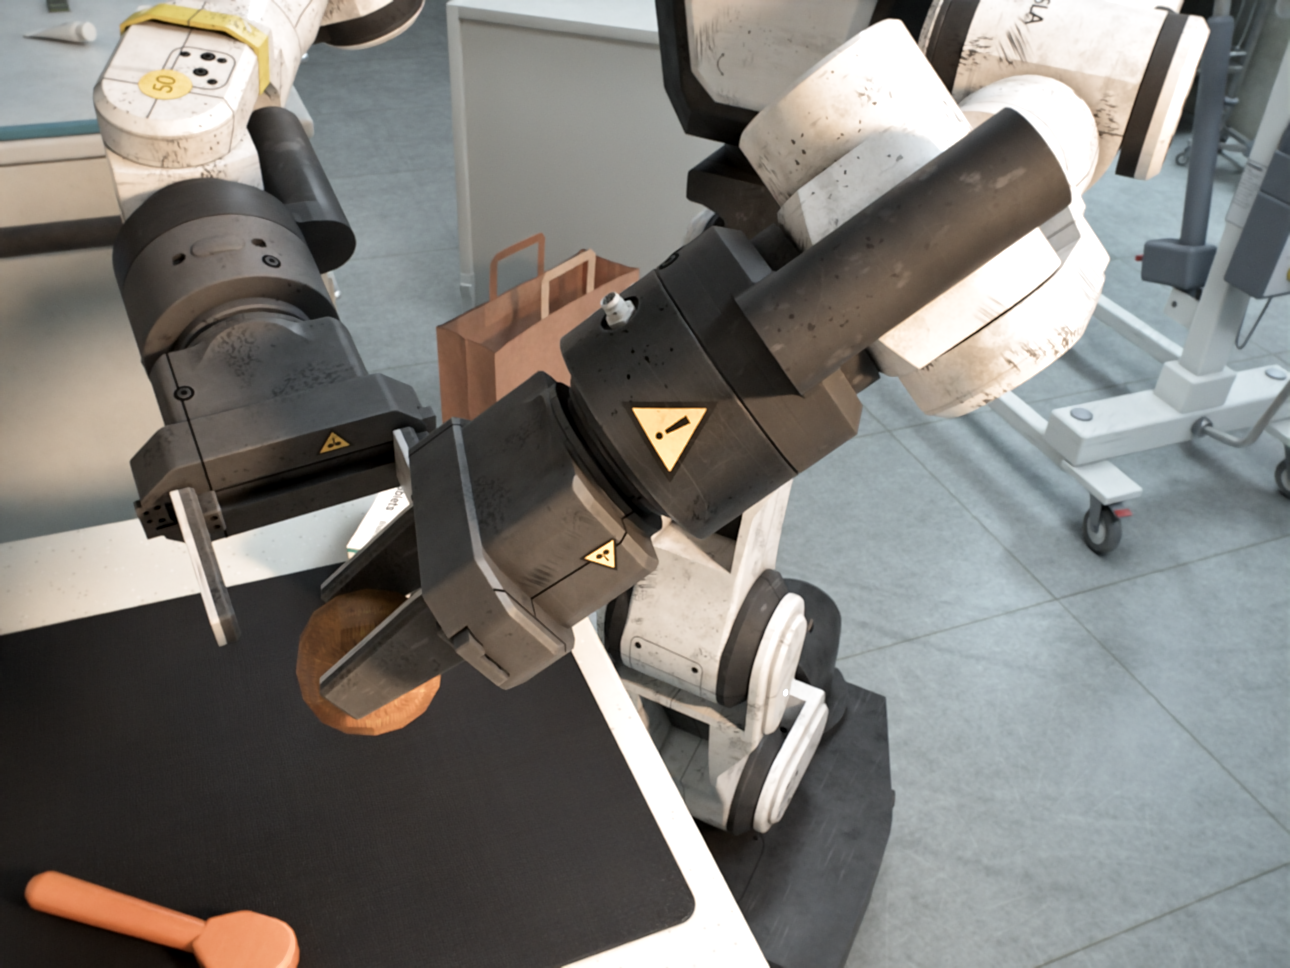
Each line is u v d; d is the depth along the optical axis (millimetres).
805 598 1545
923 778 1759
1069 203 318
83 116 1155
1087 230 416
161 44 538
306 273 503
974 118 429
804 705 1426
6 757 591
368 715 410
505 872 554
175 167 521
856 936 1534
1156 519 2342
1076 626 2062
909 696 1897
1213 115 2104
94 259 1183
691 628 1050
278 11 629
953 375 360
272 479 475
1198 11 4457
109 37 1372
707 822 1369
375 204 3378
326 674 396
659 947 529
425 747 613
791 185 362
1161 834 1701
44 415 1259
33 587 697
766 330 321
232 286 478
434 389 2573
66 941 512
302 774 594
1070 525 2307
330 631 409
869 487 2370
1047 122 458
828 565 2158
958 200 310
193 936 502
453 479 396
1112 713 1894
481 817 579
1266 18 4192
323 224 547
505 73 2446
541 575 369
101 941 513
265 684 642
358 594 427
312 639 412
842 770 1547
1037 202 311
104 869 542
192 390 460
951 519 2298
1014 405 2389
